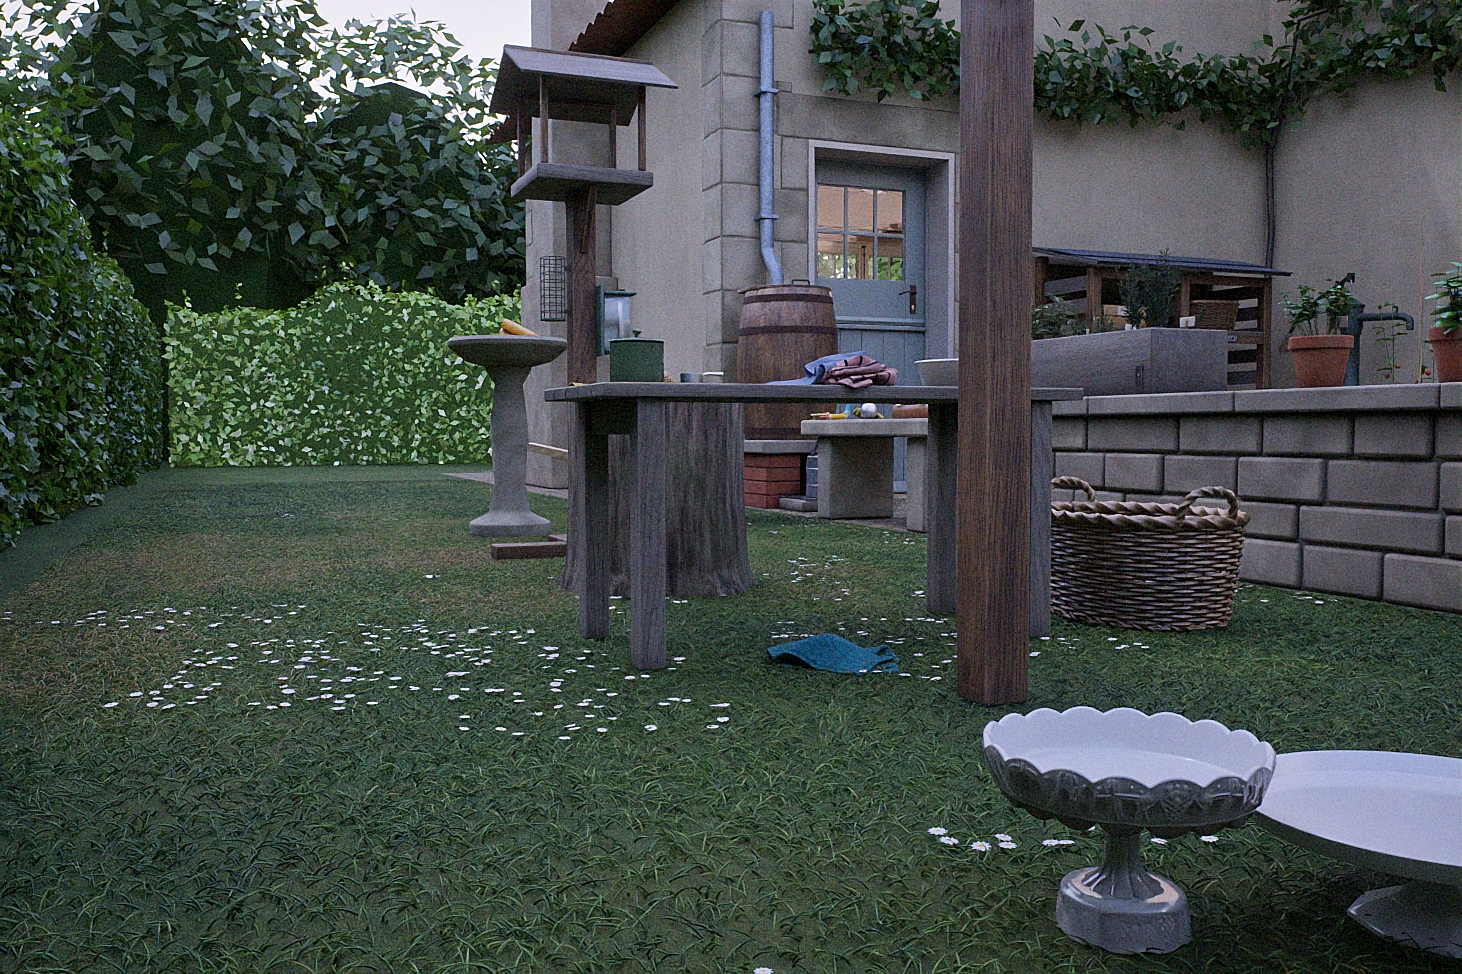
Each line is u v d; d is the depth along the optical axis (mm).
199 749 1590
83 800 1373
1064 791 938
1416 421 2797
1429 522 2777
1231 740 1058
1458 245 7038
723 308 6828
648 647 2114
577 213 3949
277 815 1318
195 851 1206
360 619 2686
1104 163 7799
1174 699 1860
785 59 6918
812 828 1286
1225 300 7532
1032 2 1813
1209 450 3395
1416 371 7302
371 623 2620
